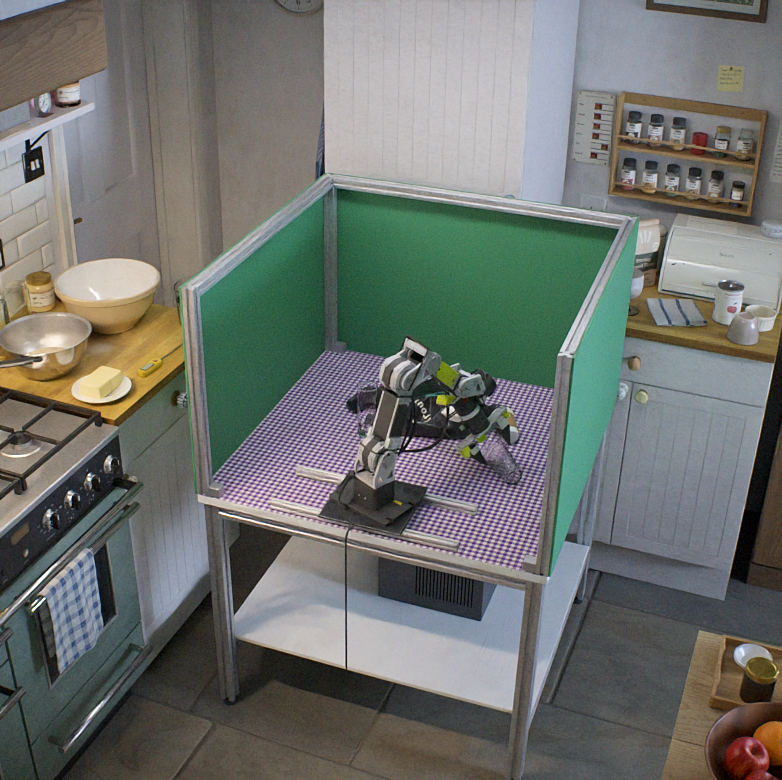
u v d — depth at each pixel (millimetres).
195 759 2930
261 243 2784
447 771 2913
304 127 3948
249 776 2885
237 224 4236
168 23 3746
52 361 2768
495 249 3115
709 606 3503
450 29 2993
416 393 3199
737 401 3150
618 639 3368
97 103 3654
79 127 3577
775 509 3428
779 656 2204
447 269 3194
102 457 2637
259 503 2733
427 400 3090
